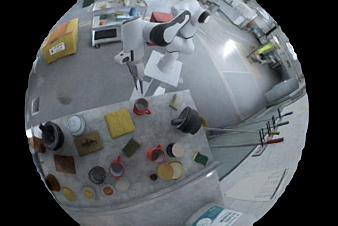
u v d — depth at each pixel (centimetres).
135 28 37.7
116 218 15.5
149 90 155.0
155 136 76.9
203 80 234.9
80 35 166.3
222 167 73.1
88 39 171.1
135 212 17.5
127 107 75.8
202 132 90.4
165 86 198.3
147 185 65.6
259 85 351.9
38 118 103.4
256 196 26.4
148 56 204.8
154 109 82.0
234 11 445.7
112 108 72.1
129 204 52.7
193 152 83.0
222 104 235.8
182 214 20.2
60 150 51.2
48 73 125.4
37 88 109.1
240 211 13.9
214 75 253.9
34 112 99.6
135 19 35.8
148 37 42.4
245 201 28.2
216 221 14.5
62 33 94.1
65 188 42.2
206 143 88.9
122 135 69.8
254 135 107.1
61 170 46.2
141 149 71.4
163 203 20.0
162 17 160.3
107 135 66.5
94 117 66.3
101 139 64.4
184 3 43.1
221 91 246.5
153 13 158.0
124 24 36.0
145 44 211.3
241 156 74.9
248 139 105.7
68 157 51.5
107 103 157.5
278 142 55.9
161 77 112.6
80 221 10.5
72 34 111.3
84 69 156.0
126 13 158.1
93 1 186.7
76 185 48.6
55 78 131.4
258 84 349.9
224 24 428.5
